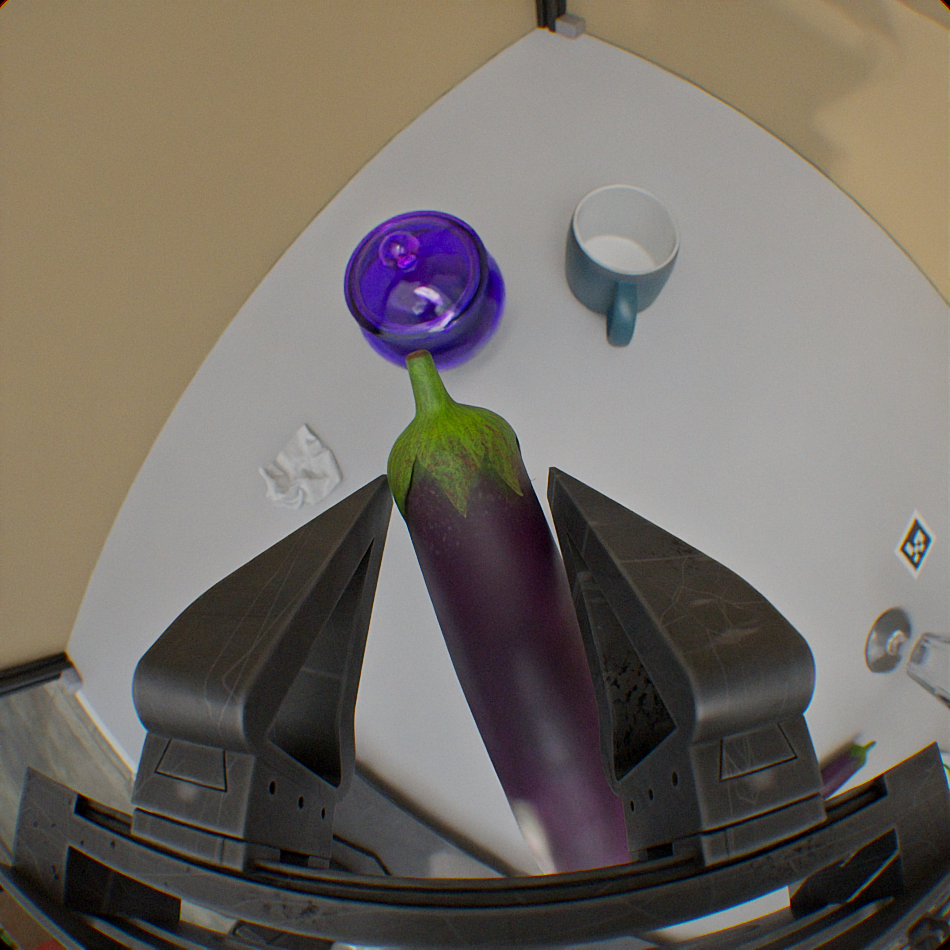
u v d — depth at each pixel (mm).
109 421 392
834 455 368
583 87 417
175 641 56
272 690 56
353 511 98
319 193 433
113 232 264
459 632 108
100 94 164
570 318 411
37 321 247
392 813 381
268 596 68
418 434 103
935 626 333
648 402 398
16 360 246
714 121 393
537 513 109
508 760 114
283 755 57
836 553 364
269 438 450
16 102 109
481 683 109
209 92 238
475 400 421
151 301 350
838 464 367
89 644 491
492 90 433
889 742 333
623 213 355
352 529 91
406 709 419
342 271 446
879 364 360
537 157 421
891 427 356
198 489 462
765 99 341
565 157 417
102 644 485
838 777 311
